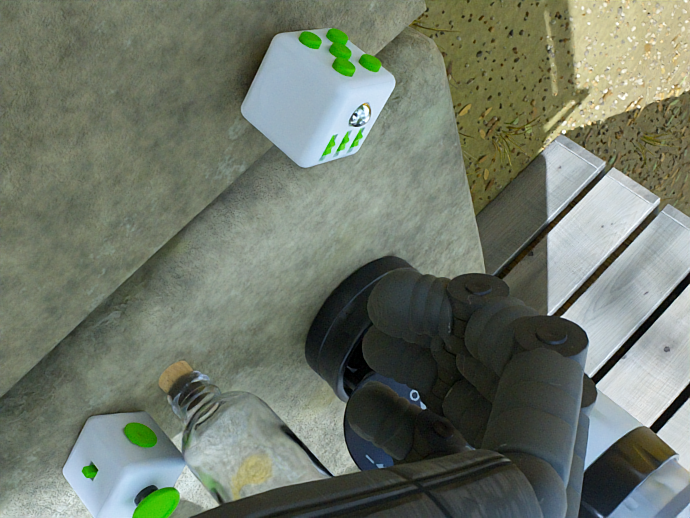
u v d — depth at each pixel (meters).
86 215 0.290
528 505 0.103
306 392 0.458
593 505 0.317
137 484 0.342
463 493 0.102
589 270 1.924
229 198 0.356
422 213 0.423
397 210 0.407
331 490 0.102
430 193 0.417
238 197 0.355
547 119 2.032
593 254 1.939
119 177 0.289
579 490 0.130
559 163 2.078
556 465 0.111
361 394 0.187
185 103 0.287
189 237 0.354
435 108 0.377
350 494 0.101
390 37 0.331
